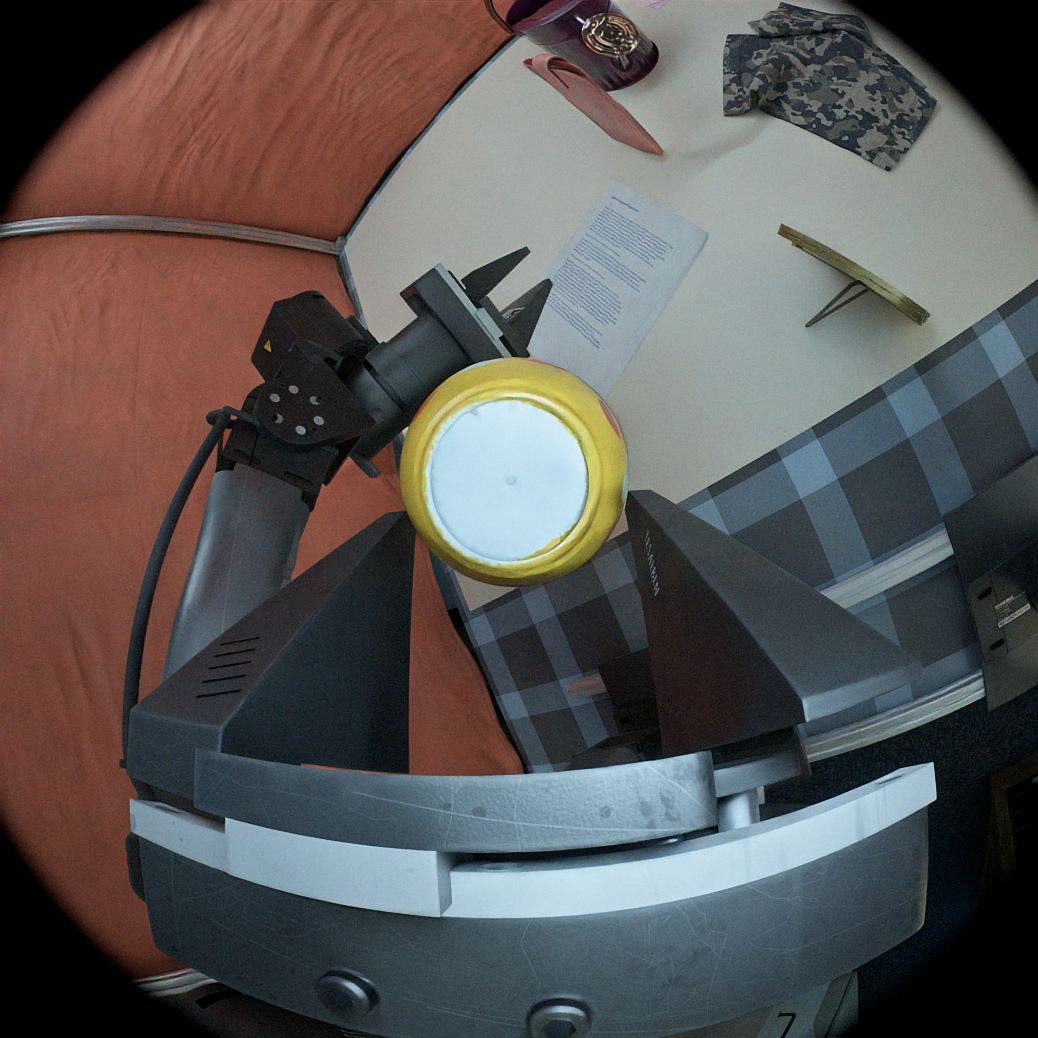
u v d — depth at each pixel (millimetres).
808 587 62
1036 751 482
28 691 228
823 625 51
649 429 446
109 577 348
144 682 343
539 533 105
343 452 270
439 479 104
